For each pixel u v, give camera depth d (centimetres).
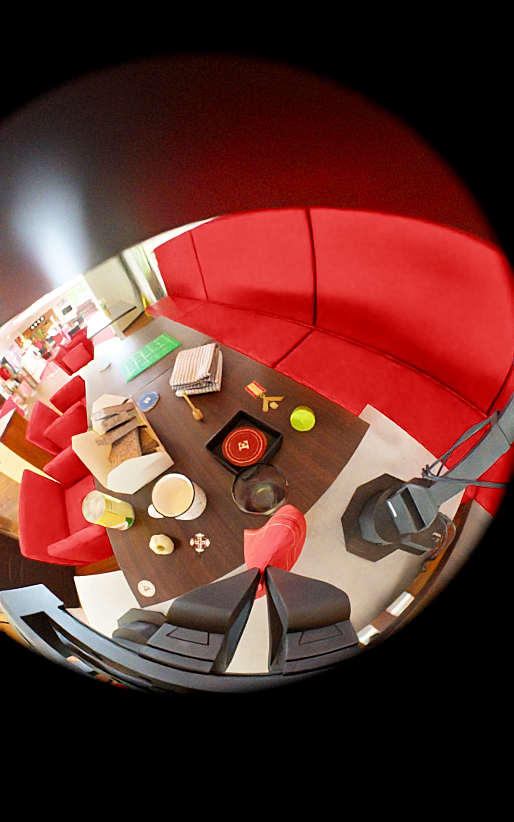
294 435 37.3
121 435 40.7
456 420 26.7
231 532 26.8
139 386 72.8
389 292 55.8
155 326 116.4
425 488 9.7
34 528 35.8
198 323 176.7
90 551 36.4
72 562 36.2
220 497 33.1
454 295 22.1
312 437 35.1
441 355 38.7
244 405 48.8
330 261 77.2
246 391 52.0
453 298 23.3
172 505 33.9
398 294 51.6
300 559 22.0
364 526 19.0
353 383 72.4
